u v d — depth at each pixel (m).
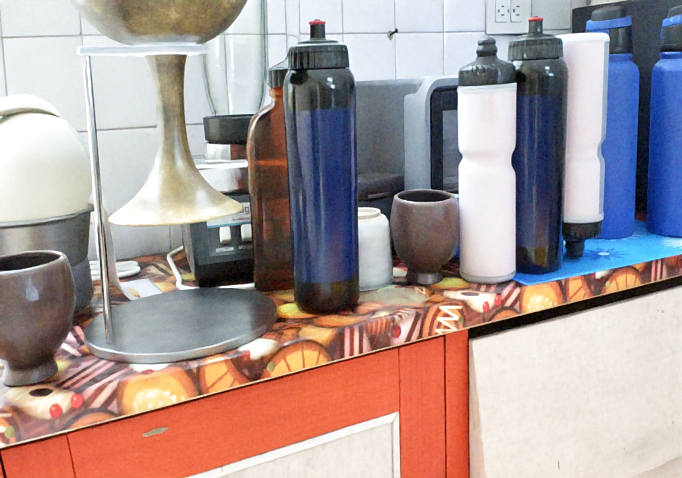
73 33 1.019
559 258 0.894
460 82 0.842
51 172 0.766
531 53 0.851
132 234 1.091
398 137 1.055
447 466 0.837
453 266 0.944
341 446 0.769
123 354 0.666
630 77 1.015
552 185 0.870
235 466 0.707
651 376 0.951
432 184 1.008
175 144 0.718
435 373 0.812
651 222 1.073
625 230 1.048
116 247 1.083
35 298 0.603
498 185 0.835
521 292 0.839
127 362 0.666
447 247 0.849
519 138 0.867
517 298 0.837
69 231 0.795
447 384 0.822
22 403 0.592
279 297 0.843
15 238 0.767
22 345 0.606
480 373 0.823
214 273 0.887
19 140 0.759
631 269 0.924
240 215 0.909
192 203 0.700
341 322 0.747
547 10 1.429
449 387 0.824
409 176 1.031
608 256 0.958
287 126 0.758
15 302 0.595
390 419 0.791
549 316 1.321
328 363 0.748
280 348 0.696
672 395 0.968
